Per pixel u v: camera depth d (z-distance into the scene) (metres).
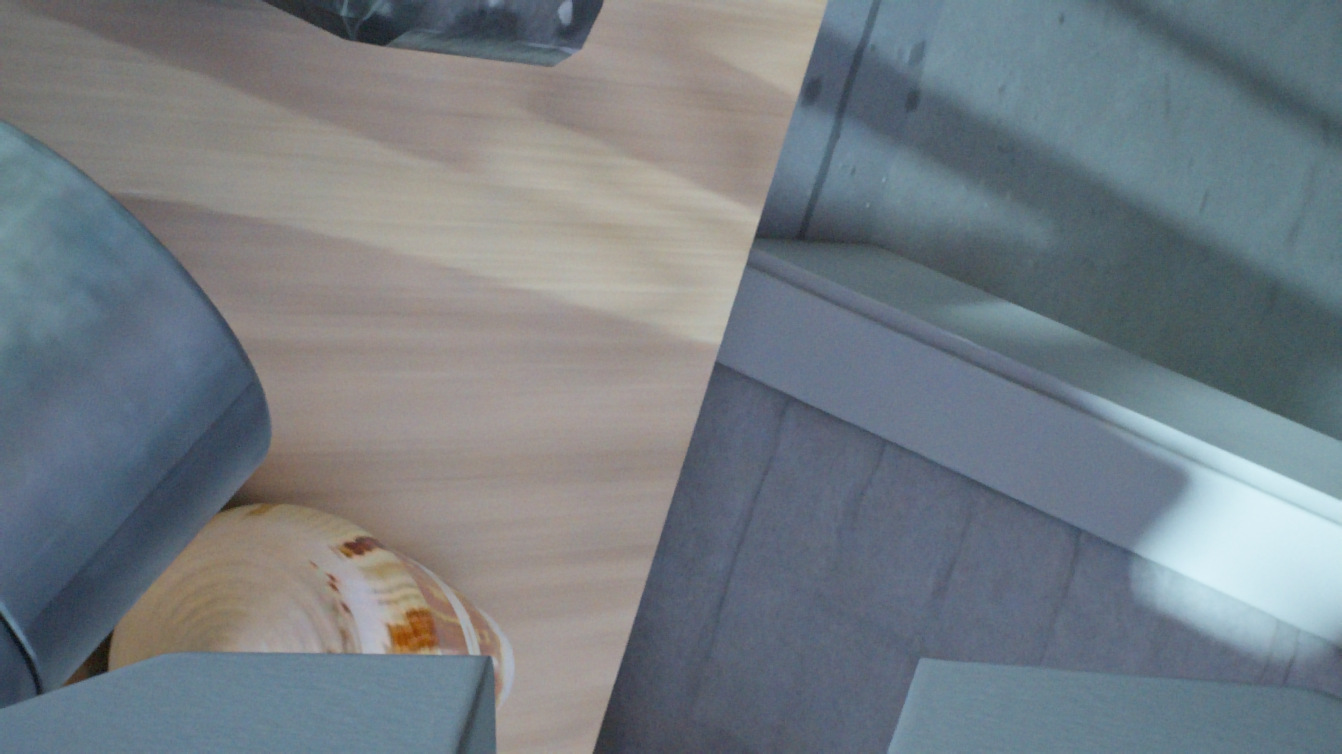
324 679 0.111
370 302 0.321
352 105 0.308
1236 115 2.323
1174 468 1.695
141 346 0.239
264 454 0.256
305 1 0.262
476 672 0.112
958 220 2.067
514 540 0.355
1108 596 1.731
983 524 1.773
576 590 0.368
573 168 0.339
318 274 0.313
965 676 0.112
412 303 0.326
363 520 0.333
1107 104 2.166
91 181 0.240
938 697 0.109
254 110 0.298
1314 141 2.441
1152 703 0.110
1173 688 0.112
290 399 0.317
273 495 0.320
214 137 0.295
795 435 1.841
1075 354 1.832
